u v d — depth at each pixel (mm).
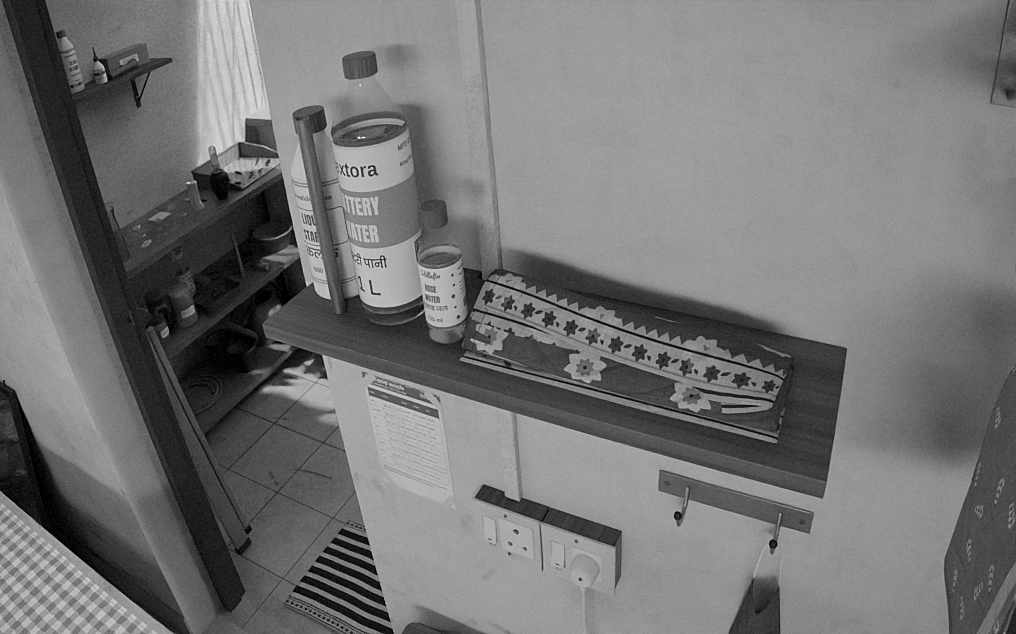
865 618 848
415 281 785
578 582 984
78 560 1593
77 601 1492
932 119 564
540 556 1038
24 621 1448
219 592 2279
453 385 717
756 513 851
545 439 970
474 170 807
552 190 785
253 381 3219
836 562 831
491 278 756
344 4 798
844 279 670
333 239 815
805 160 637
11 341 1856
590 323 700
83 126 2622
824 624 886
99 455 1876
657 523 944
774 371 616
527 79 736
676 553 954
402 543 1271
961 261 604
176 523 2099
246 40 3313
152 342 2046
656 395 645
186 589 2168
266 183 3087
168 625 2281
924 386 676
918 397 685
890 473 740
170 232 2752
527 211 814
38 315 1660
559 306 718
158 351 2068
